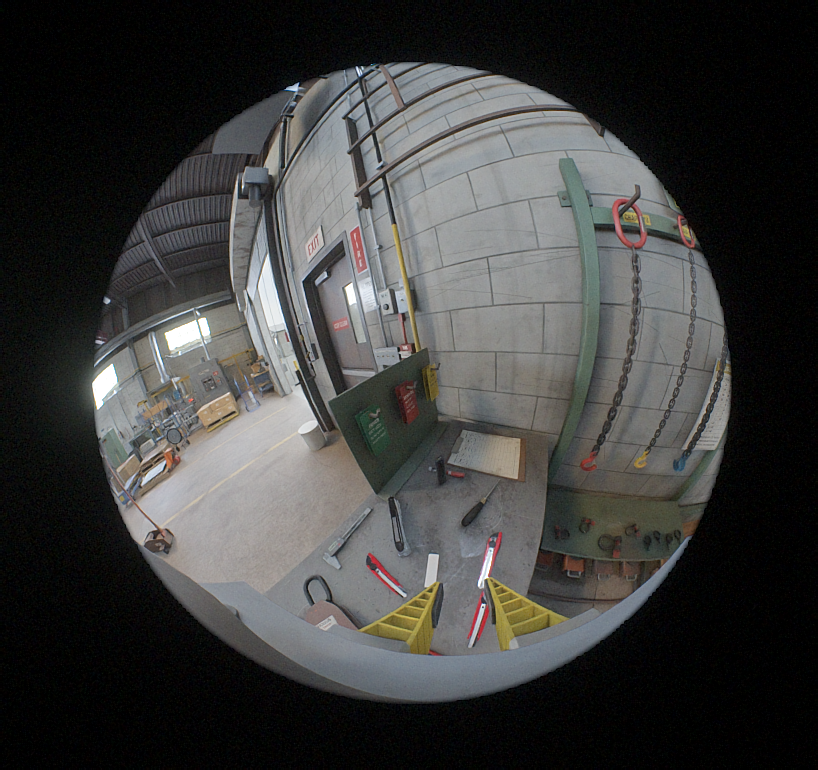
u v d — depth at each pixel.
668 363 0.228
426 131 0.313
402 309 0.816
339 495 1.392
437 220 0.559
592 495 0.586
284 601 0.182
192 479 1.403
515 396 0.715
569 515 0.517
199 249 2.838
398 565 0.315
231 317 5.921
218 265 4.587
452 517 0.426
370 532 0.415
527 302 0.529
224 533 0.810
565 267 0.390
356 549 0.363
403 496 0.529
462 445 0.700
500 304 0.594
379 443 0.475
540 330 0.542
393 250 0.742
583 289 0.370
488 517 0.396
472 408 0.889
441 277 0.682
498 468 0.545
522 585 0.198
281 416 3.306
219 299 4.918
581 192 0.197
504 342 0.651
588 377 0.442
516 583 0.208
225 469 1.728
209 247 3.190
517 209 0.381
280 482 1.556
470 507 0.443
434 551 0.339
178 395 3.417
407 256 0.719
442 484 0.547
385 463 0.574
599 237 0.264
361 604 0.216
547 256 0.410
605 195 0.164
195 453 2.128
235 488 1.404
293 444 2.264
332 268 1.269
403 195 0.561
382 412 0.545
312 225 0.975
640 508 0.305
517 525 0.345
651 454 0.325
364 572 0.299
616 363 0.389
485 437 0.709
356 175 0.533
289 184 0.887
